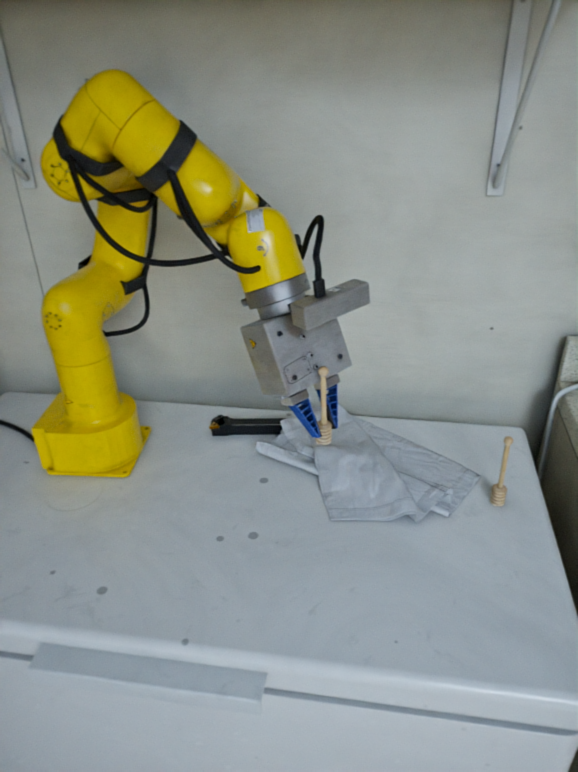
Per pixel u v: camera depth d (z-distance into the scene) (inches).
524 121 34.40
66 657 26.73
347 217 38.74
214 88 36.11
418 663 25.41
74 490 35.35
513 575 29.28
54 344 33.20
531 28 32.14
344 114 35.70
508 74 33.25
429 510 32.50
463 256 38.83
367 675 25.17
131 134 25.89
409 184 37.12
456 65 33.54
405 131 35.65
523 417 44.07
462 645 26.09
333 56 34.26
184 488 35.29
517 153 35.29
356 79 34.67
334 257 40.22
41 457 36.61
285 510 33.52
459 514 32.95
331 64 34.48
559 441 39.81
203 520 32.98
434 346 42.33
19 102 38.34
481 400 43.91
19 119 38.74
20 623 27.61
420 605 27.91
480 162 35.85
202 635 26.80
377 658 25.65
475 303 40.29
